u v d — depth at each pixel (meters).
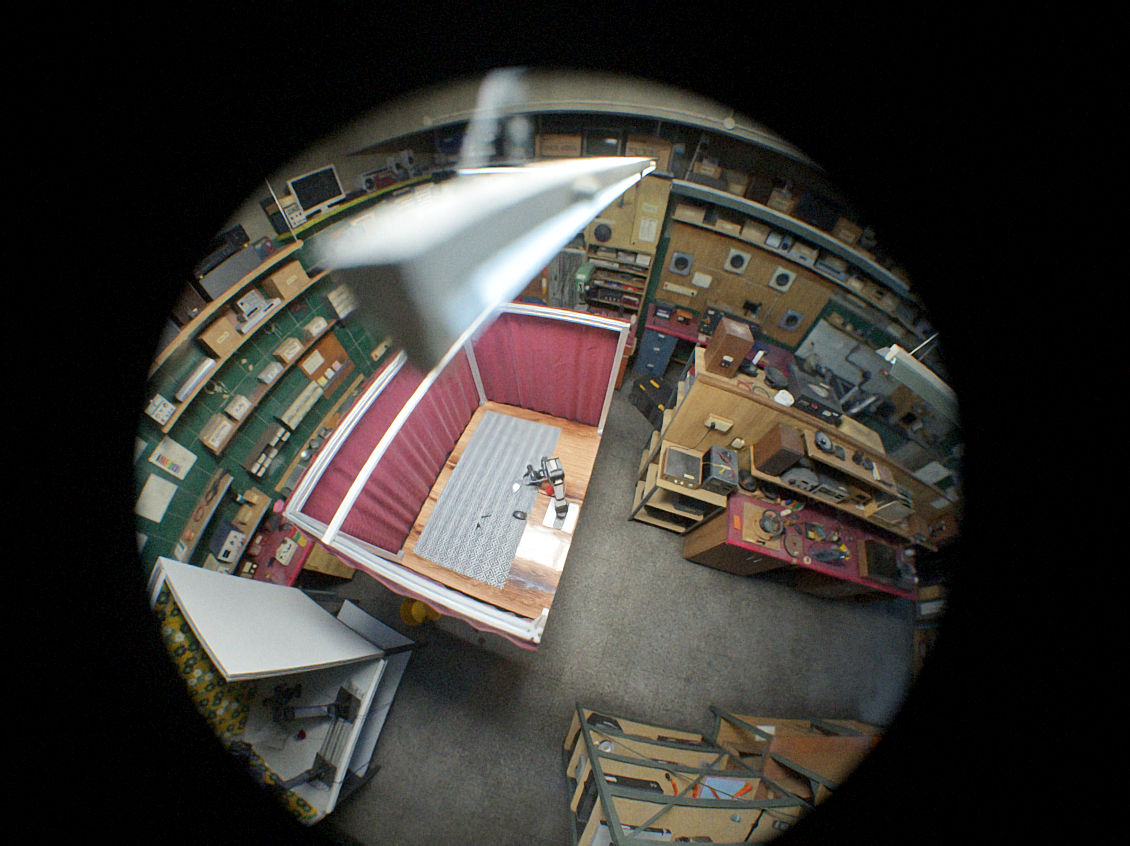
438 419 1.729
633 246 2.309
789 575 2.357
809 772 0.735
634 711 1.892
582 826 1.419
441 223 0.072
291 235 1.095
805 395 1.334
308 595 1.656
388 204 1.764
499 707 1.923
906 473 1.198
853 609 2.105
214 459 1.268
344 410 2.293
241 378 1.321
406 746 1.713
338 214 1.437
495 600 1.557
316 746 1.101
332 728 1.153
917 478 1.163
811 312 2.252
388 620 2.225
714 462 1.765
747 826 0.632
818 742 1.016
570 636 2.202
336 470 1.054
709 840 0.607
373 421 1.198
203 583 0.786
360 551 0.748
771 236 1.721
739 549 1.829
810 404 1.364
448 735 1.790
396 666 1.855
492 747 1.760
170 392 0.852
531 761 1.711
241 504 1.551
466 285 0.101
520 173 0.128
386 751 1.671
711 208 1.877
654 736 1.711
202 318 0.776
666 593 2.351
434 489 1.892
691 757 1.327
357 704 1.243
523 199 0.110
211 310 0.807
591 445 2.055
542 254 0.188
